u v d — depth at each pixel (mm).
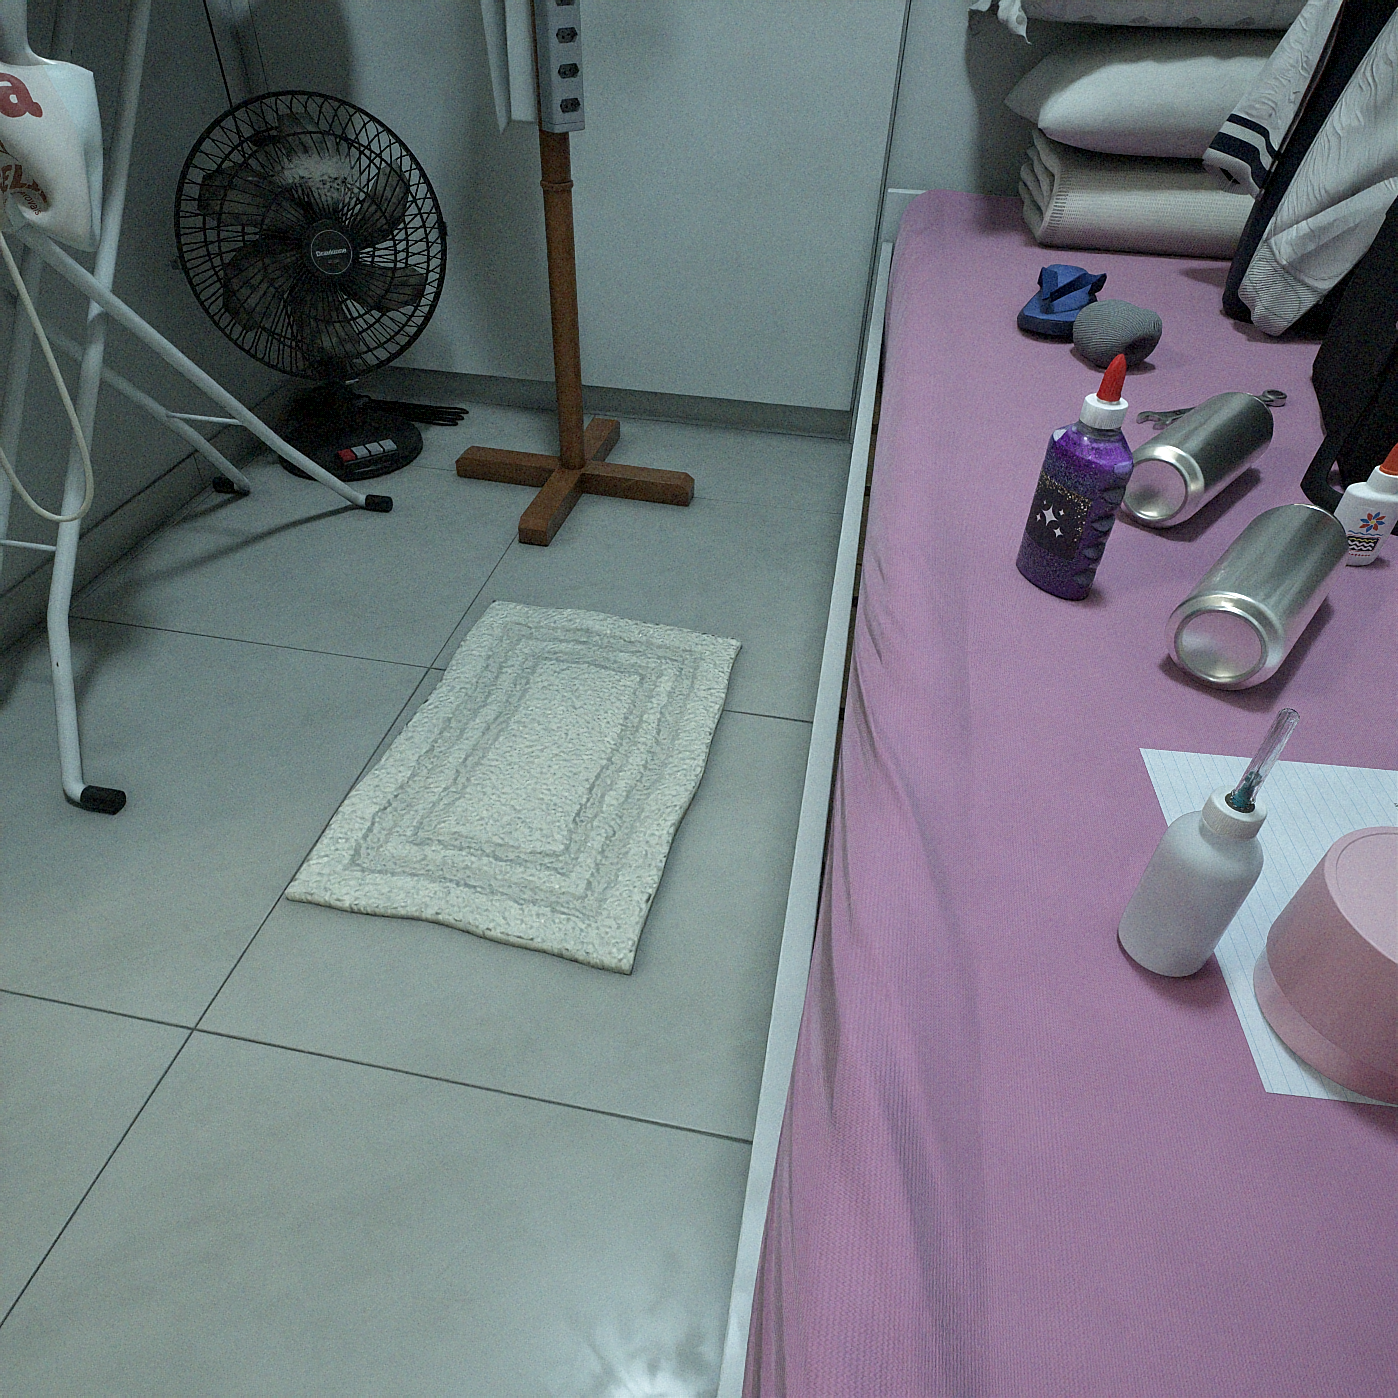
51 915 1057
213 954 1023
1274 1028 415
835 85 1600
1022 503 777
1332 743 561
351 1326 762
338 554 1639
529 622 1473
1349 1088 394
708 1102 910
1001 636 635
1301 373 1007
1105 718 574
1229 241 1288
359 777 1233
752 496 1827
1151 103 1187
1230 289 1119
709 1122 895
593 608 1530
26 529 1430
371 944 1037
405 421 1989
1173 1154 374
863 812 518
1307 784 534
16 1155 859
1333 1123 385
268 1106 898
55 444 1460
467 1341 756
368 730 1299
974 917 458
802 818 630
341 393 1839
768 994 1001
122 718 1307
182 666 1396
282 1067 927
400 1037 954
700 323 1892
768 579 1605
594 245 1838
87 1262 793
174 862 1118
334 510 1753
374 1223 821
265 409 1952
